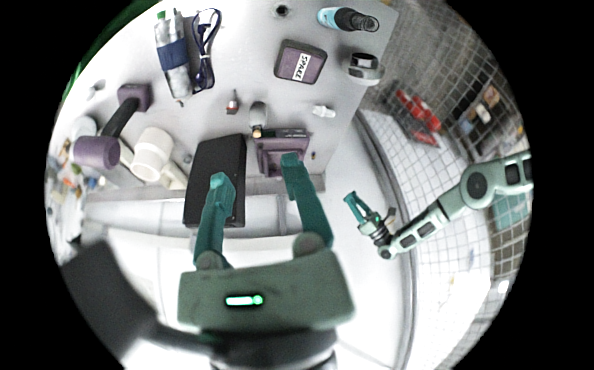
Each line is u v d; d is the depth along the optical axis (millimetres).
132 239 396
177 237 453
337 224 588
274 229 558
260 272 55
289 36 159
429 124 883
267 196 593
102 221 399
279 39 164
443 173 855
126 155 273
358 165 738
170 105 234
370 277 492
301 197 103
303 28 144
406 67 719
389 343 313
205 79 203
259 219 569
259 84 250
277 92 274
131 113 152
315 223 84
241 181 336
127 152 277
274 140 357
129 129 231
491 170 74
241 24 125
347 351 323
